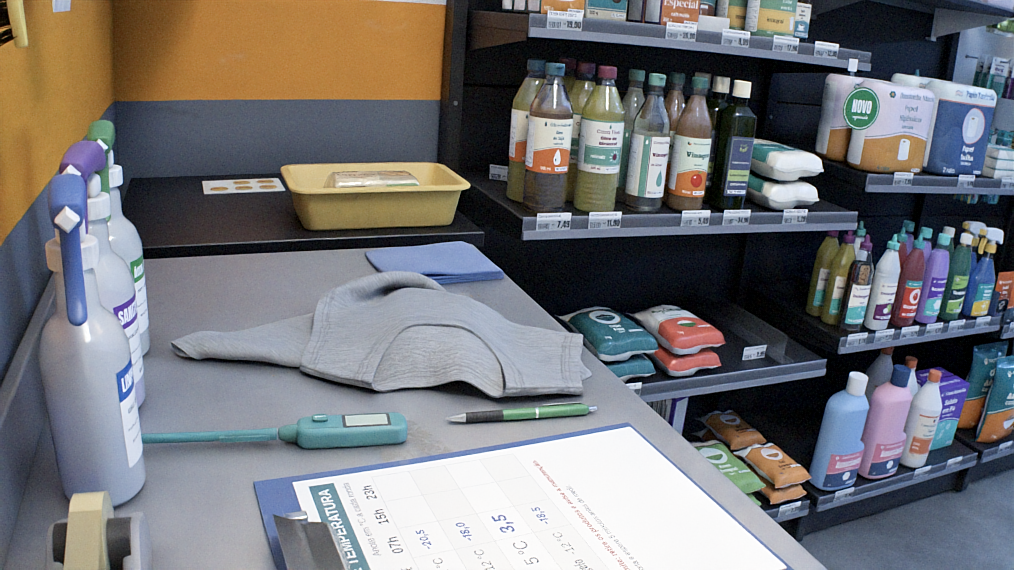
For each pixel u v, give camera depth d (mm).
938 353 2544
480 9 1597
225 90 1507
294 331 826
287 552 472
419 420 690
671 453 666
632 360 1576
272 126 1565
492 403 730
